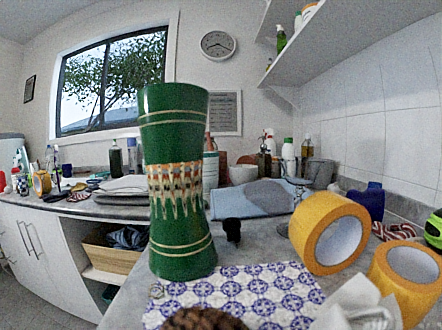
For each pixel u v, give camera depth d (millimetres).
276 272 217
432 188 222
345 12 251
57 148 960
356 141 525
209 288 192
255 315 148
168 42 957
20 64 802
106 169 1085
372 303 95
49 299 560
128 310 145
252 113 1085
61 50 874
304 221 207
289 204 453
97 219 468
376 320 72
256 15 947
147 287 189
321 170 617
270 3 567
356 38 345
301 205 235
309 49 490
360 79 448
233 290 188
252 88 1055
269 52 1009
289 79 828
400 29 209
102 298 613
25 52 785
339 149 634
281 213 418
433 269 85
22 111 944
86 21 853
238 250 285
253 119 1092
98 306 561
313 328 102
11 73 717
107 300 564
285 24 728
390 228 268
